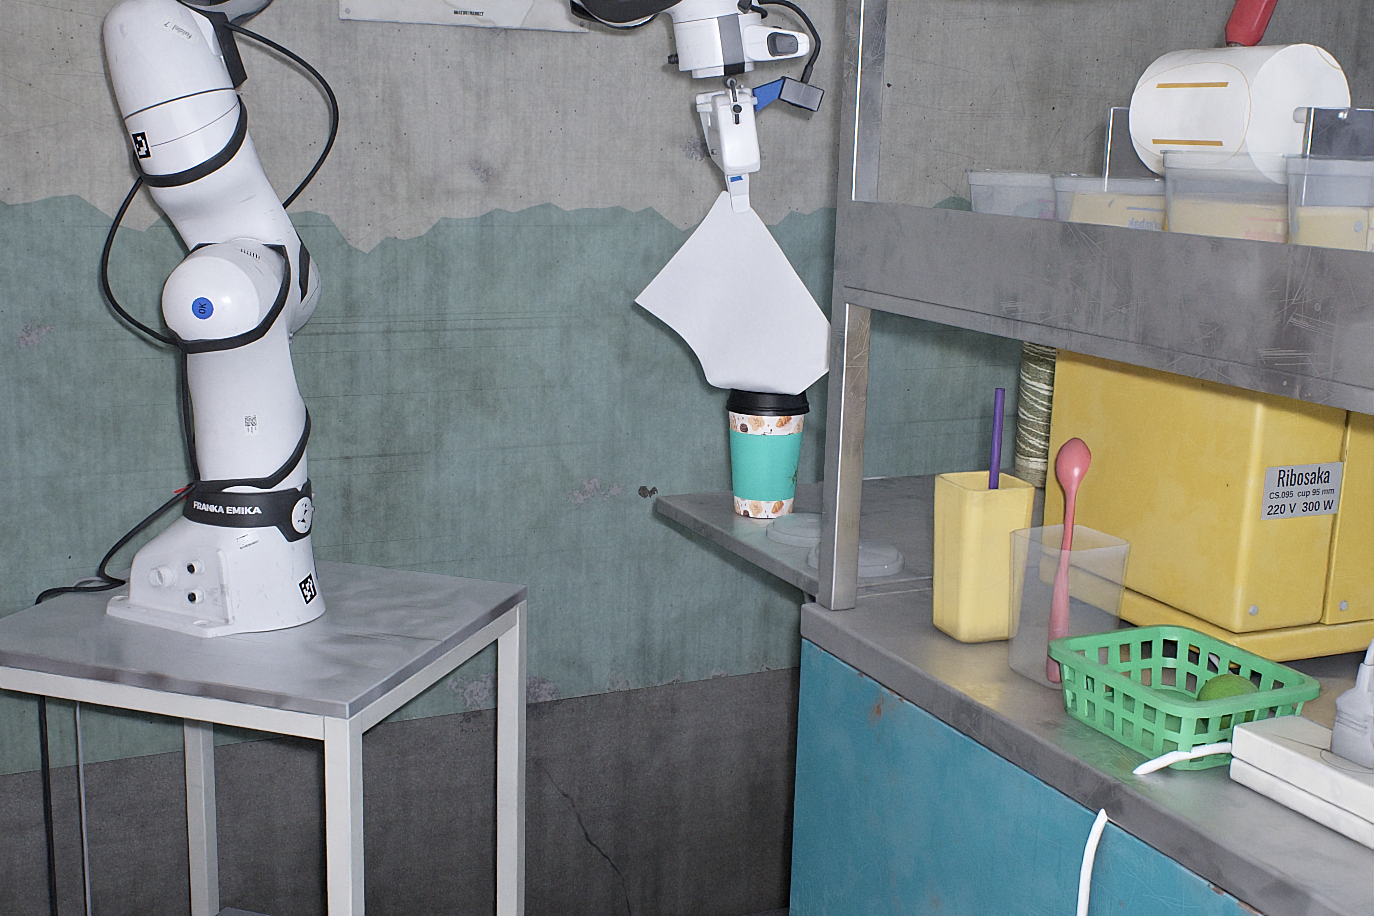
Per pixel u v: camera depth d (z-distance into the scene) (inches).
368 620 64.40
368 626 63.64
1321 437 46.37
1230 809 38.41
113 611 64.06
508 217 85.80
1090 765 40.92
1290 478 46.20
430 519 87.36
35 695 80.22
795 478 66.27
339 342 83.23
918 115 95.53
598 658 93.59
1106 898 40.52
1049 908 42.70
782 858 102.31
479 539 88.84
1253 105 45.88
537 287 87.32
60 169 75.84
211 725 76.61
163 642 61.03
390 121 82.09
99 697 58.66
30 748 80.64
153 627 62.78
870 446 98.80
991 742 44.62
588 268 88.38
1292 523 46.61
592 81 86.32
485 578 89.48
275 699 56.16
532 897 94.97
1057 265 41.10
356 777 56.34
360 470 85.11
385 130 82.07
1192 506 47.99
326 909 89.42
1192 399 47.73
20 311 76.31
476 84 83.62
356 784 56.38
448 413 86.58
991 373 101.64
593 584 92.47
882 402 98.52
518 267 86.62
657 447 92.46
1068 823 41.72
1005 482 51.37
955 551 49.95
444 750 90.56
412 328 84.76
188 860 85.40
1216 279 36.04
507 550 89.71
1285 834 37.10
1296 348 34.05
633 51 86.98
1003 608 50.26
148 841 84.25
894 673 49.02
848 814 52.15
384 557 86.67
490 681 90.89
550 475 89.91
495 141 84.68
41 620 63.25
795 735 100.81
